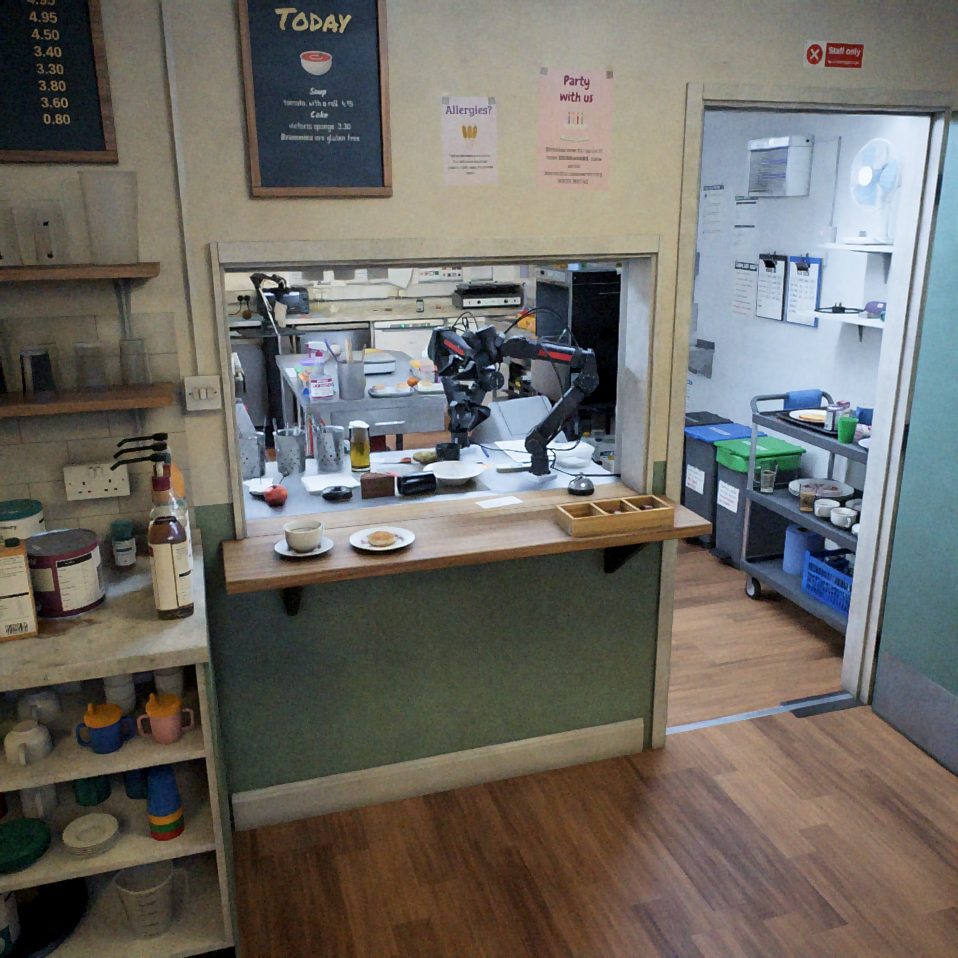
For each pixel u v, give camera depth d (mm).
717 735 3085
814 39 2498
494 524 2486
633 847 2549
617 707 2932
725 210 4935
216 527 2376
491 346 2772
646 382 2633
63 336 2140
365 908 2335
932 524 2853
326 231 2252
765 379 4730
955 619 2793
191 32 2045
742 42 2438
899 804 2722
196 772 2270
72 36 1969
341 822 2663
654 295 2563
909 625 2992
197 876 2285
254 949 2208
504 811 2706
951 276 2693
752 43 2447
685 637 3789
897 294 2933
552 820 2664
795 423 3826
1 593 1800
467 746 2801
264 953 2196
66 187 2056
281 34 2092
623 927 2266
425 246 2318
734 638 3777
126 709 2085
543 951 2195
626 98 2386
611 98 2373
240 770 2591
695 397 5421
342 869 2473
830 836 2586
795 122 4308
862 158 3907
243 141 2139
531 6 2250
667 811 2699
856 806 2715
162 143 2089
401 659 2648
